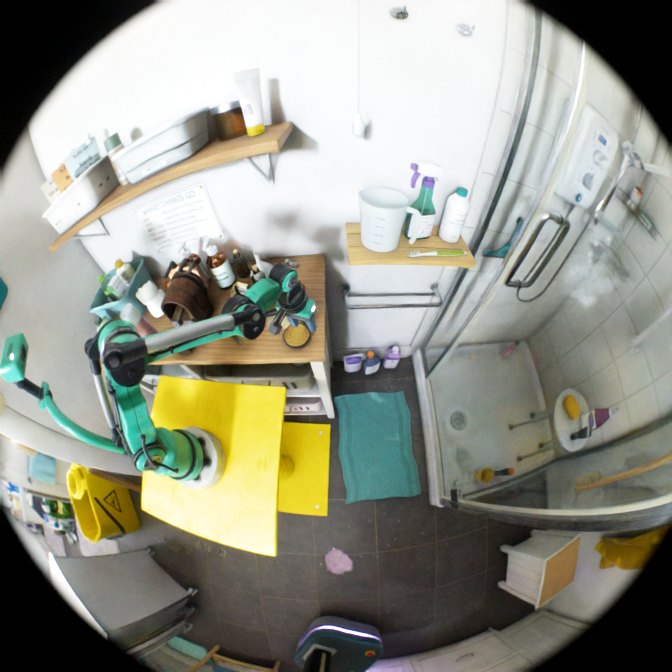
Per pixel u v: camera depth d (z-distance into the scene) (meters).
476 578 0.752
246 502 0.419
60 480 0.609
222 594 0.715
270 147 0.305
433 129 0.412
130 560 0.528
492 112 0.330
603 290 0.677
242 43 0.190
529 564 0.548
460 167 0.497
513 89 0.244
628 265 0.475
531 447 1.064
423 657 0.385
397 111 0.381
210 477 0.403
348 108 0.379
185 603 0.560
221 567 0.825
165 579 0.601
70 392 0.465
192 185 0.497
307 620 0.672
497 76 0.232
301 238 0.722
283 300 0.442
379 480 1.130
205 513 0.394
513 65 0.179
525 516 0.377
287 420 1.307
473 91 0.294
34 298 0.289
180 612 0.469
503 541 0.856
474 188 0.542
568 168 0.322
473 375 1.321
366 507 1.064
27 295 0.252
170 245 0.658
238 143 0.316
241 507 0.412
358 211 0.645
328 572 0.865
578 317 0.889
